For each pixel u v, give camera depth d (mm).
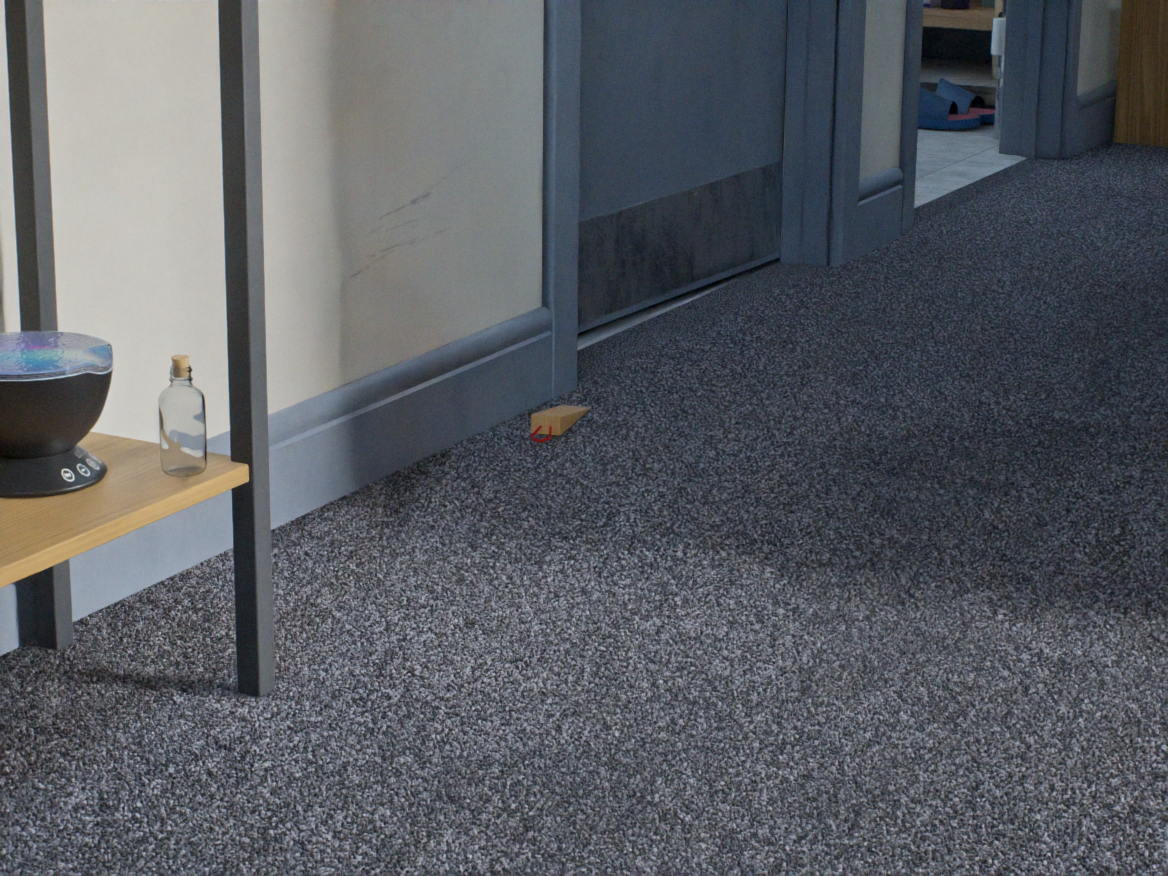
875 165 4119
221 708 2173
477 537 2646
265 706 2180
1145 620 2415
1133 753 2097
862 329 3577
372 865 1881
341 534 2645
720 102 3755
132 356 2428
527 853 1902
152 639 2334
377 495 2783
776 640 2353
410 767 2055
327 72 2657
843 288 3838
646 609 2434
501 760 2073
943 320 3634
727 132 3789
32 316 2216
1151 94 5176
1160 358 3431
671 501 2771
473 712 2176
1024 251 4126
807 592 2487
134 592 2458
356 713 2168
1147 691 2234
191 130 2460
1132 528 2698
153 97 2399
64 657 2288
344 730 2134
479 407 3021
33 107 2164
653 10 3538
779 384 3270
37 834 1922
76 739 2102
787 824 1966
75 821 1948
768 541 2641
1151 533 2676
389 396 2840
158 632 2353
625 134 3524
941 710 2188
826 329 3570
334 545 2611
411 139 2827
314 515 2708
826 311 3683
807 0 3875
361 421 2787
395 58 2772
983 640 2359
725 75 3756
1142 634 2377
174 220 2457
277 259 2624
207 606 2429
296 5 2589
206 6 2453
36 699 2190
